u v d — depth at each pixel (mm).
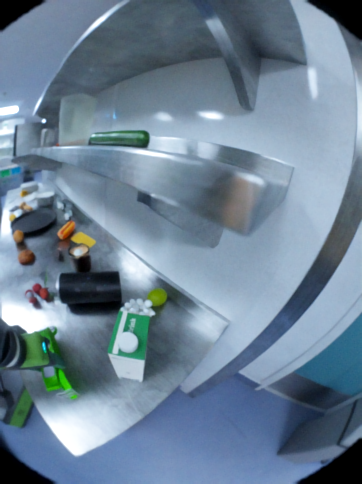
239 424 620
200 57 254
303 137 219
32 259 568
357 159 154
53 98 520
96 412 205
